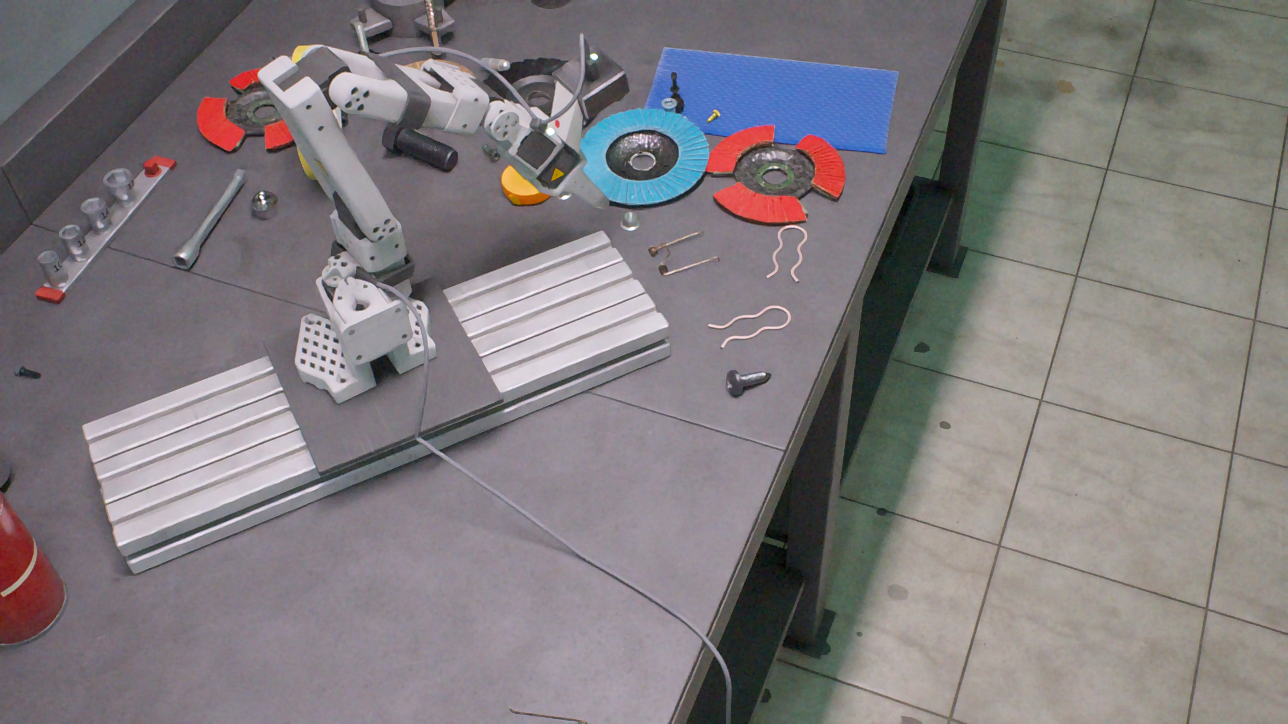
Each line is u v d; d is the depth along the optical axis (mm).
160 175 1268
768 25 1393
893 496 2090
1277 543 2009
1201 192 2502
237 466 1000
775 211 1200
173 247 1213
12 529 900
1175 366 2236
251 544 1003
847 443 1930
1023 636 1926
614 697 912
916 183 2277
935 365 2257
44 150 1229
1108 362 2247
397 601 967
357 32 1337
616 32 1395
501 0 1440
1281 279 2353
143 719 915
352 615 961
